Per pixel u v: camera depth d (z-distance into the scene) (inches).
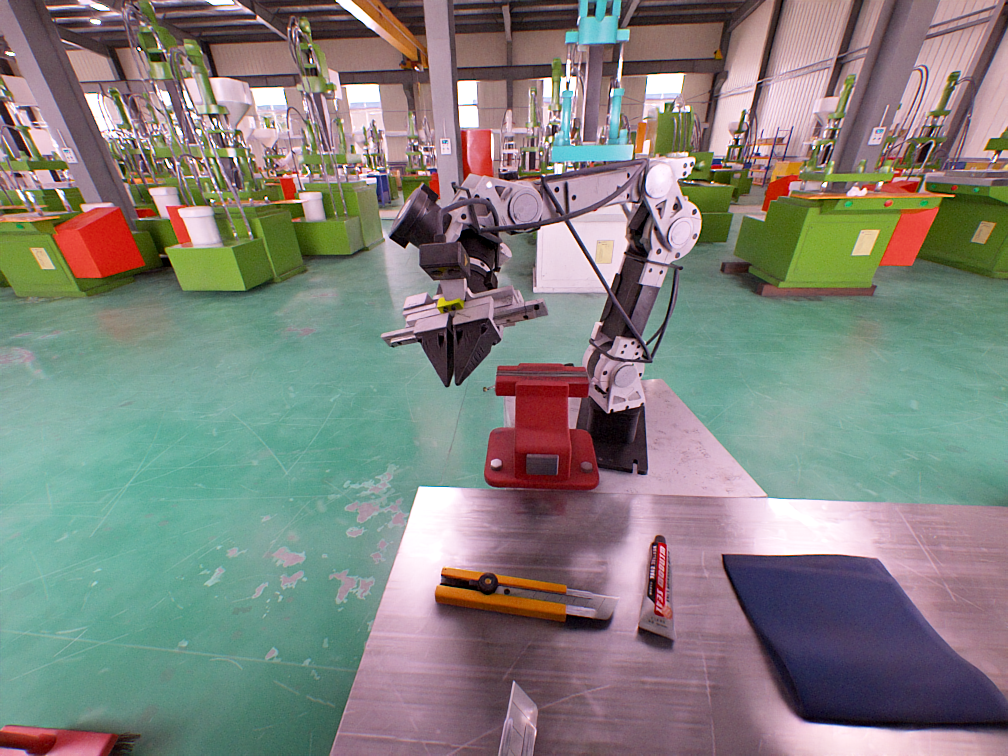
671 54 742.21
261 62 789.60
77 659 44.33
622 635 15.54
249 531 59.14
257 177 238.74
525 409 23.21
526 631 15.74
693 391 91.02
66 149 205.46
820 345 110.84
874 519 20.13
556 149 135.90
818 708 13.05
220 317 140.16
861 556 18.22
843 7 455.13
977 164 295.24
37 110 857.41
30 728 35.34
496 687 14.10
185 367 106.66
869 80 184.73
